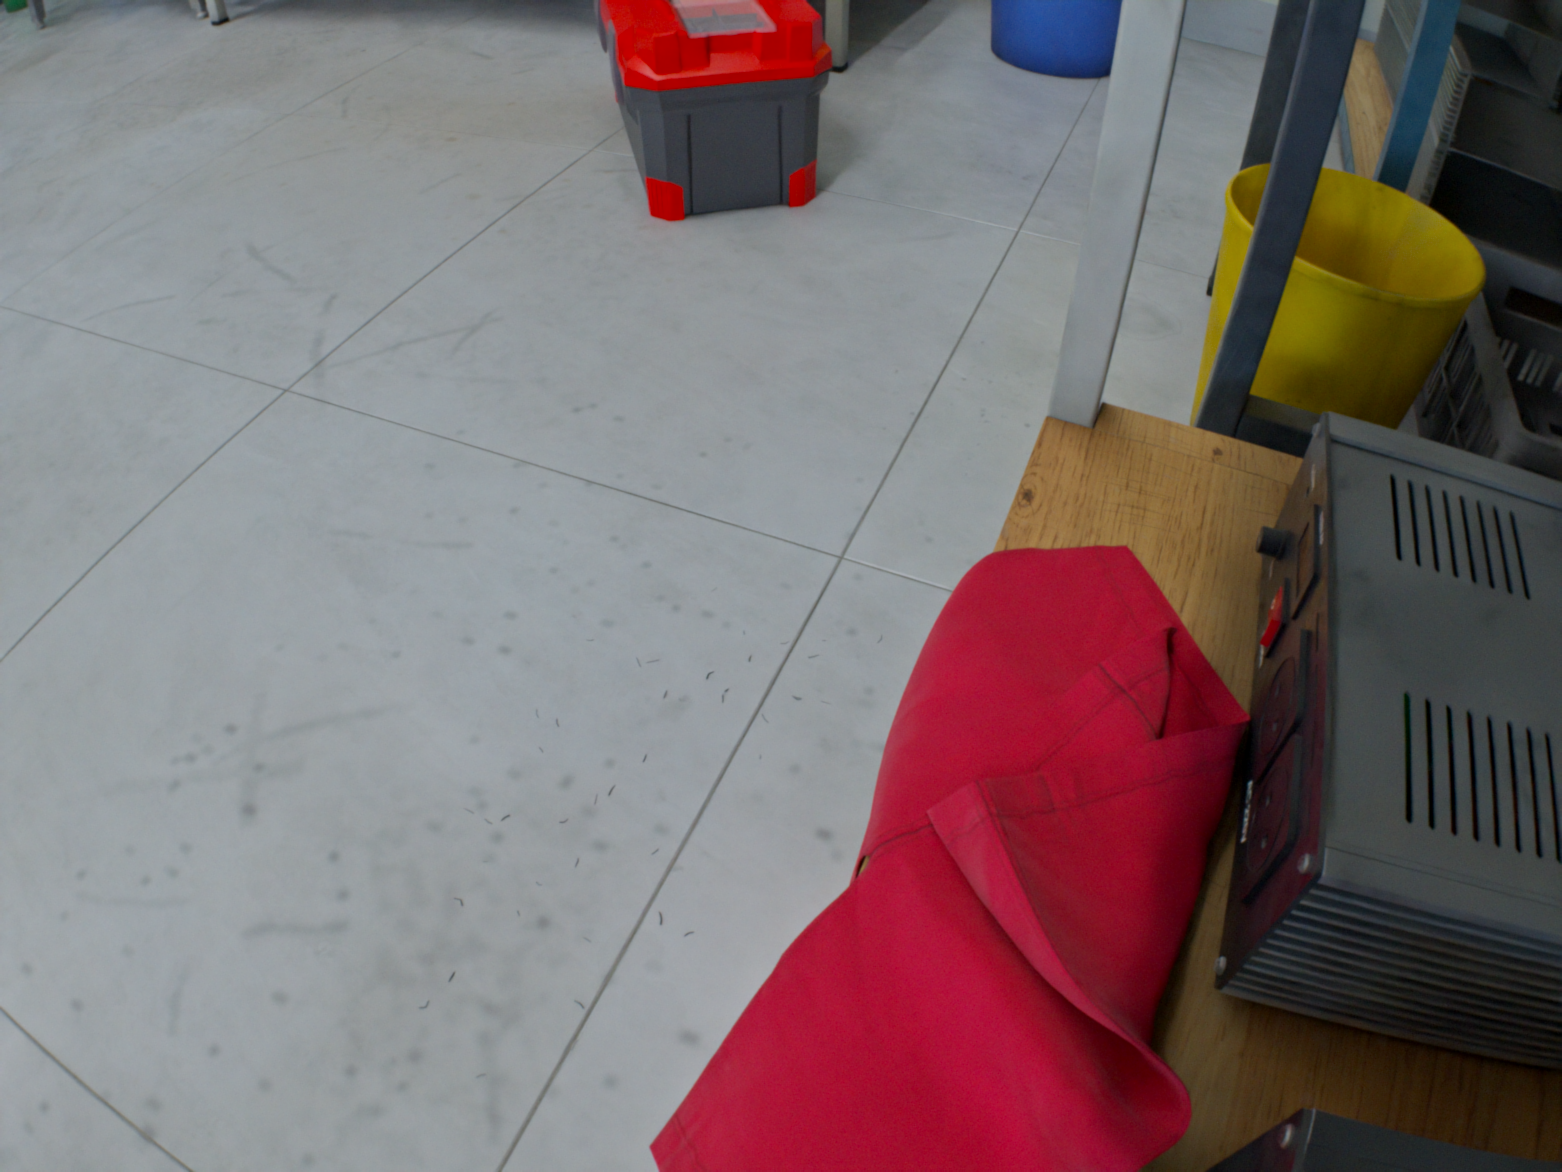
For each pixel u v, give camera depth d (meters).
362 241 1.196
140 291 1.139
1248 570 0.534
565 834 0.646
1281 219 0.606
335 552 0.822
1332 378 0.746
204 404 0.969
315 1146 0.499
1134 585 0.523
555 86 1.549
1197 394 0.898
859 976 0.376
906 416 0.945
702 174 1.177
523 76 1.589
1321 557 0.400
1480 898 0.283
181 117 1.568
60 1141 0.477
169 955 0.573
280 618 0.771
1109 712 0.437
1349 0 0.496
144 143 1.497
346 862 0.627
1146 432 0.615
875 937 0.387
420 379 0.989
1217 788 0.422
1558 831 0.334
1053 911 0.365
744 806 0.662
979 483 0.881
